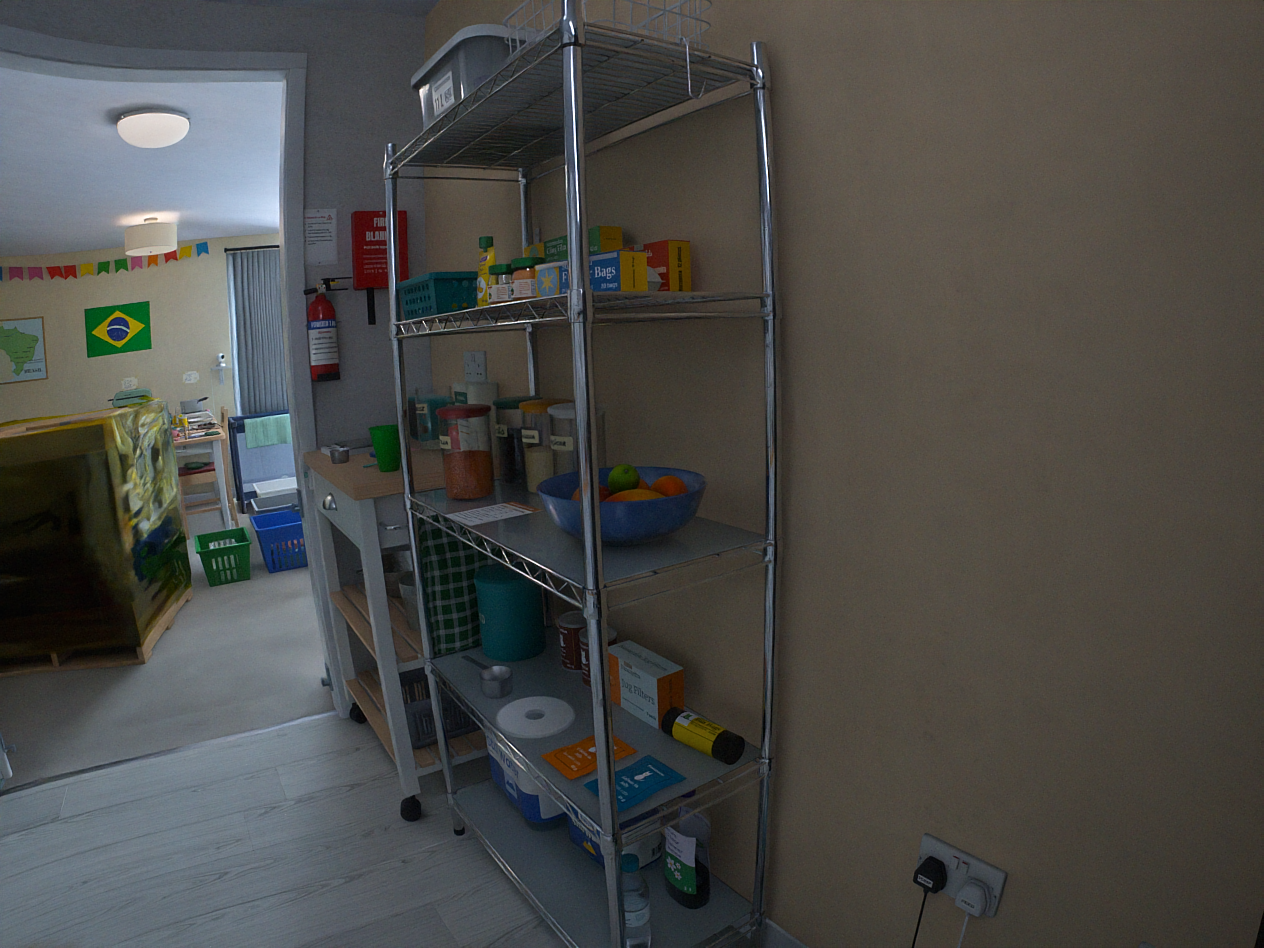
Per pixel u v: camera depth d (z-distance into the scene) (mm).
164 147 2791
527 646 1547
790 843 1168
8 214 3305
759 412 1093
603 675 906
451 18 1838
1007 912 806
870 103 823
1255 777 547
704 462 1218
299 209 1909
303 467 2049
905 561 909
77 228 3934
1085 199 627
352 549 2189
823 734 1073
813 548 1042
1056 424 709
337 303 2045
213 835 1558
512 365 1765
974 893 816
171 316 5255
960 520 831
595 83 977
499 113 1090
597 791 1064
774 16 913
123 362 5062
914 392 860
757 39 951
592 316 817
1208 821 586
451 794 1629
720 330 1135
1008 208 706
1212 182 515
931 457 854
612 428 1435
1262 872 548
